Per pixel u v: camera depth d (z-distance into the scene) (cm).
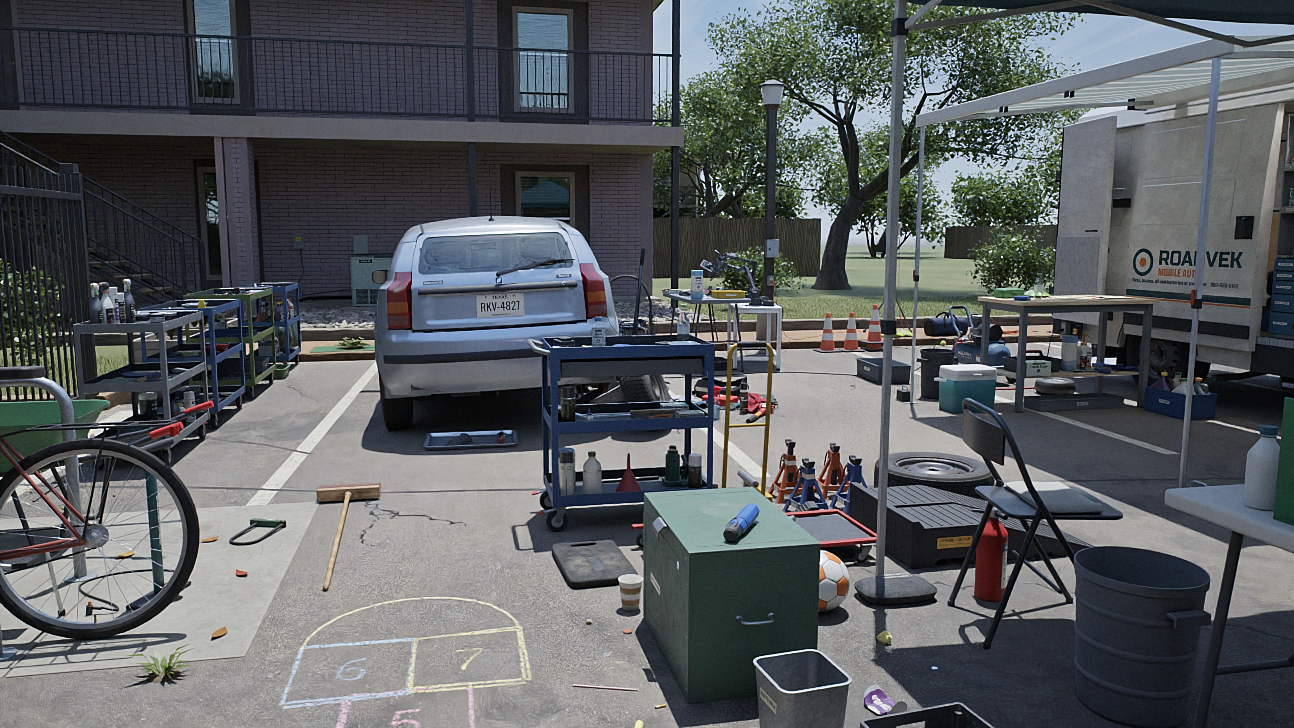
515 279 586.8
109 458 430.3
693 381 849.3
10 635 308.0
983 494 317.6
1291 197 648.8
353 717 256.3
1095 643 254.5
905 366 832.2
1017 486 319.8
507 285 583.1
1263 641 304.5
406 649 298.5
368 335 1100.8
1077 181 822.3
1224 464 540.6
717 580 260.2
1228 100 666.0
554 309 596.0
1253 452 203.7
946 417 680.7
